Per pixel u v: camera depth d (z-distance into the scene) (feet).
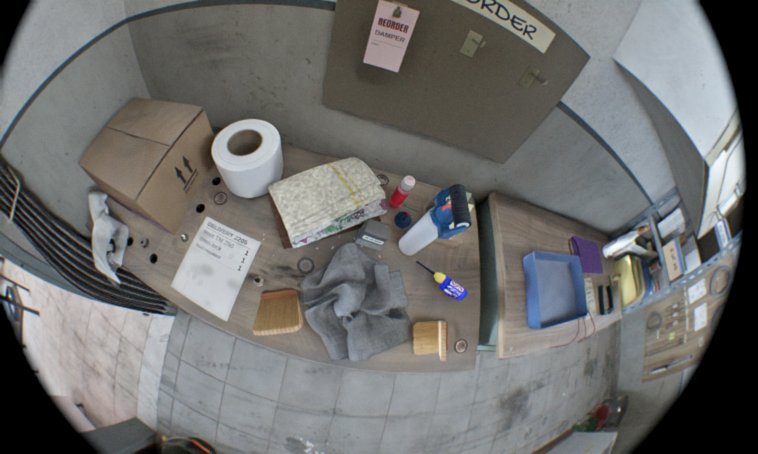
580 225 1.947
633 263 1.587
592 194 1.578
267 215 1.461
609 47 0.574
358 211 1.546
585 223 2.007
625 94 0.715
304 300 1.151
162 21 0.921
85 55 0.517
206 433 1.310
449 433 2.165
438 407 2.588
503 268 1.400
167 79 1.414
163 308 2.081
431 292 1.389
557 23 0.670
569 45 0.700
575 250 1.659
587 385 2.363
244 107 1.637
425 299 1.352
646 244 1.827
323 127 1.700
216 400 1.898
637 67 0.415
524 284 1.334
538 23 0.696
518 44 0.839
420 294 1.368
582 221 1.988
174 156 1.058
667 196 0.949
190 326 2.589
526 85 1.001
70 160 0.679
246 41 1.147
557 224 1.825
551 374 2.921
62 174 0.591
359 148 1.821
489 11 0.755
